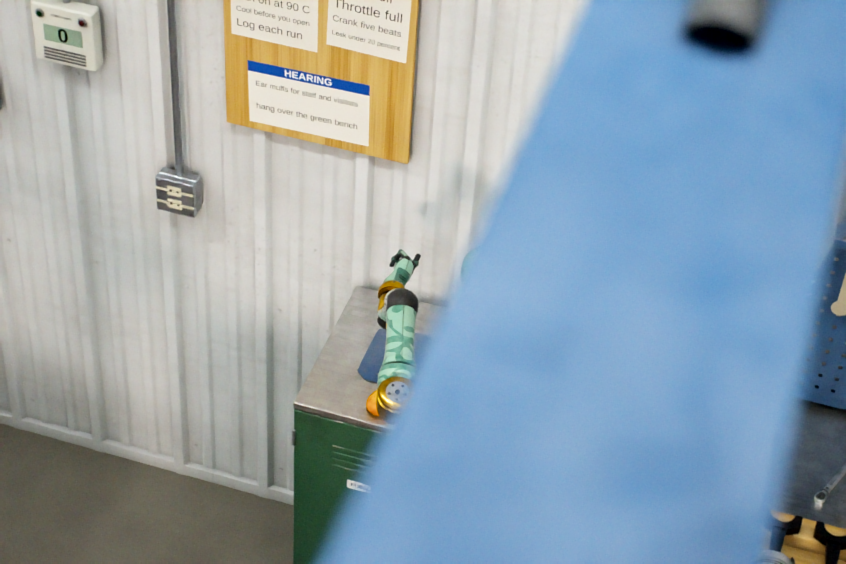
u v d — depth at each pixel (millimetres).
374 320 4038
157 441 4783
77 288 4459
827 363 3793
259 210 4080
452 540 386
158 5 3787
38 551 4568
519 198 489
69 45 3879
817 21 578
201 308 4379
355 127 3809
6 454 4839
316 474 3936
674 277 465
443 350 436
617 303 455
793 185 502
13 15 3961
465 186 3837
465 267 463
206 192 4125
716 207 492
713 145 516
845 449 3791
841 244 3324
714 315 454
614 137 516
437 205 3918
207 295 4347
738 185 501
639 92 537
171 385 4587
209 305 4372
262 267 4198
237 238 4188
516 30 3552
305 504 4017
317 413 3801
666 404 426
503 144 3751
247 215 4131
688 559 386
